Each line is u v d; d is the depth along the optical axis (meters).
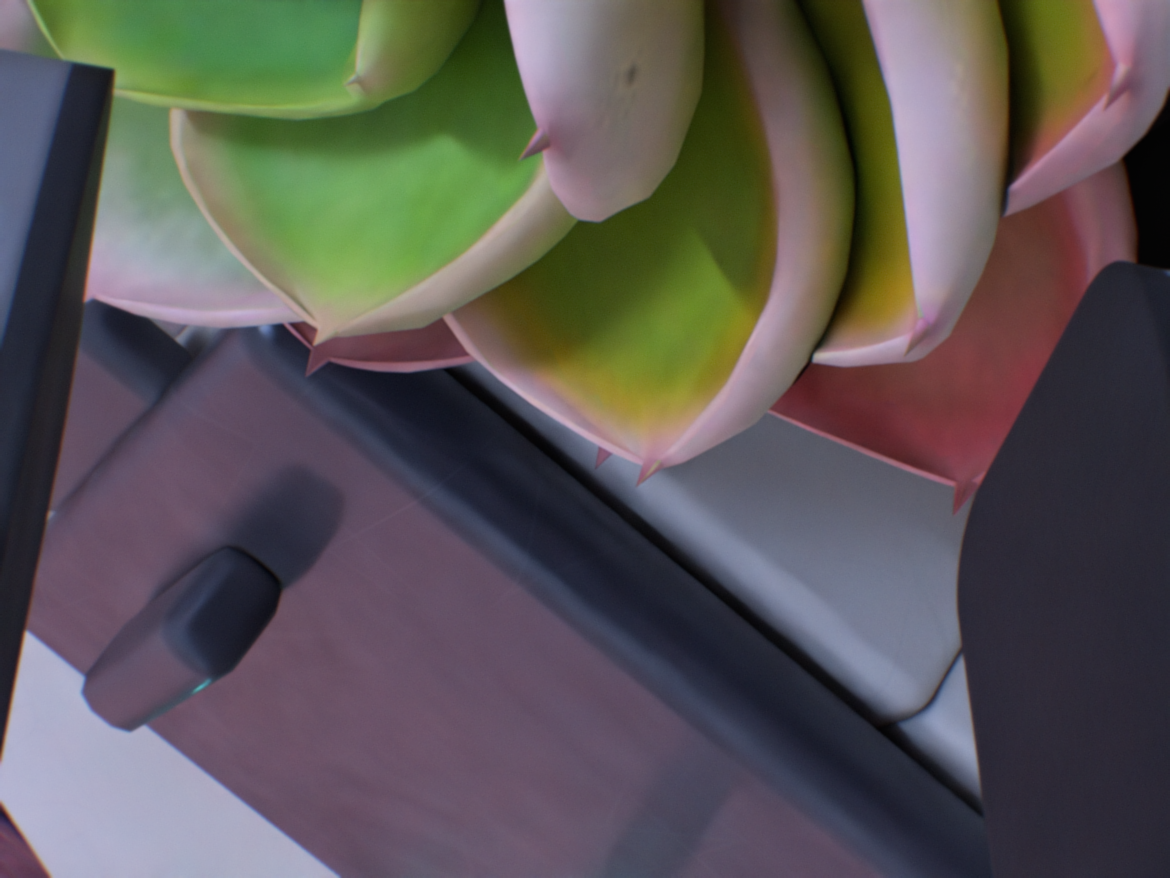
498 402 0.211
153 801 0.431
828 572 0.214
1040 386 0.105
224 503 0.229
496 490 0.204
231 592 0.232
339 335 0.141
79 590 0.275
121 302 0.154
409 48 0.125
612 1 0.107
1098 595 0.095
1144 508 0.092
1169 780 0.086
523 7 0.106
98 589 0.271
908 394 0.156
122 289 0.155
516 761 0.240
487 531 0.204
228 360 0.205
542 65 0.107
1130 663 0.091
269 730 0.276
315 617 0.239
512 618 0.212
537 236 0.132
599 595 0.206
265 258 0.145
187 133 0.148
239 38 0.140
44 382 0.079
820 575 0.214
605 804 0.236
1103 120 0.107
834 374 0.160
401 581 0.220
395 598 0.224
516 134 0.136
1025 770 0.100
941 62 0.111
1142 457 0.093
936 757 0.219
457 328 0.150
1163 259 0.147
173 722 0.295
